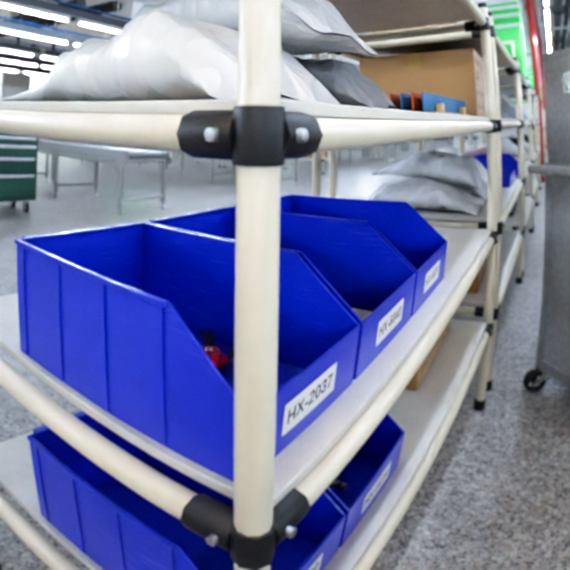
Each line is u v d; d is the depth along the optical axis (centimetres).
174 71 44.3
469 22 130.7
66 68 56.0
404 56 161.4
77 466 47.0
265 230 26.9
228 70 43.2
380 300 63.9
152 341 34.6
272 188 27.8
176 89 45.5
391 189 156.1
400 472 53.0
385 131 44.9
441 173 158.3
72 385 39.8
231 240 57.3
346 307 47.0
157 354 34.1
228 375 45.2
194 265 58.9
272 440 24.2
